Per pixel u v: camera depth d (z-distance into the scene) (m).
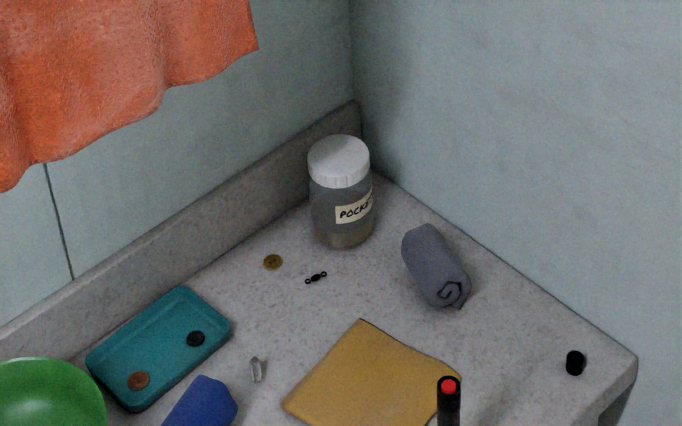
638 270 1.164
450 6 1.228
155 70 0.911
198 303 1.305
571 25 1.096
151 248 1.288
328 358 1.234
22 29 0.818
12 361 1.178
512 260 1.328
